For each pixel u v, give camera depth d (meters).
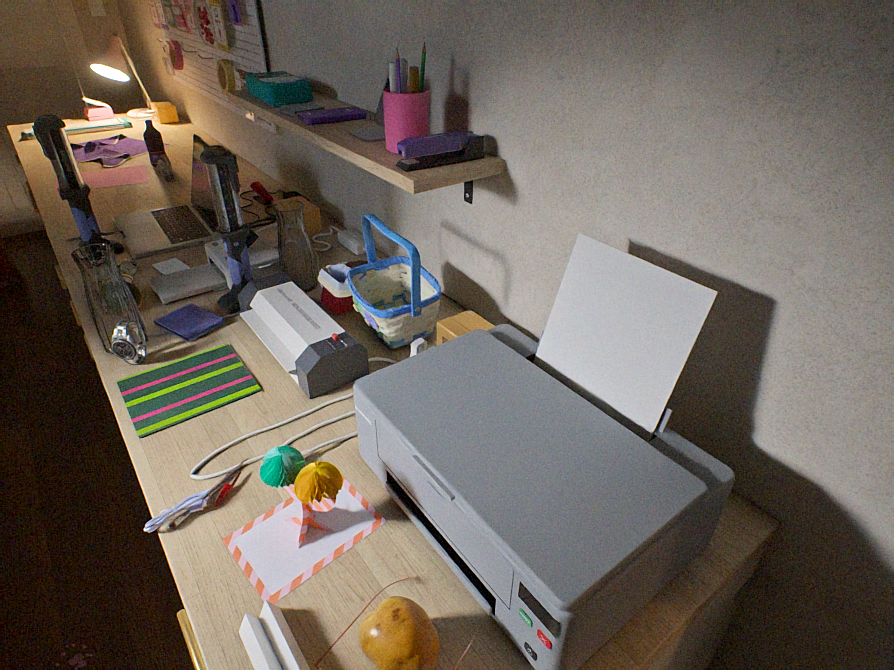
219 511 0.784
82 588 1.490
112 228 1.610
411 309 1.050
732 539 0.755
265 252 1.347
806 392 0.697
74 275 1.367
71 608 1.444
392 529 0.761
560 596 0.527
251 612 0.663
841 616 0.758
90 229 1.409
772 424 0.747
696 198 0.732
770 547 0.812
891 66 0.535
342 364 0.995
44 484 1.782
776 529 0.781
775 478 0.770
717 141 0.687
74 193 1.349
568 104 0.850
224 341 1.136
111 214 1.699
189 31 2.115
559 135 0.883
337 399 0.980
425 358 0.843
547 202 0.950
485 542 0.606
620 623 0.634
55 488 1.769
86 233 1.408
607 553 0.566
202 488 0.818
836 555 0.735
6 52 2.986
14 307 2.682
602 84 0.791
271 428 0.919
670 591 0.691
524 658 0.622
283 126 1.260
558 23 0.819
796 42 0.589
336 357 0.979
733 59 0.643
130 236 1.536
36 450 1.904
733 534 0.761
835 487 0.707
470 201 1.113
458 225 1.181
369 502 0.799
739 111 0.655
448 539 0.686
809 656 0.819
